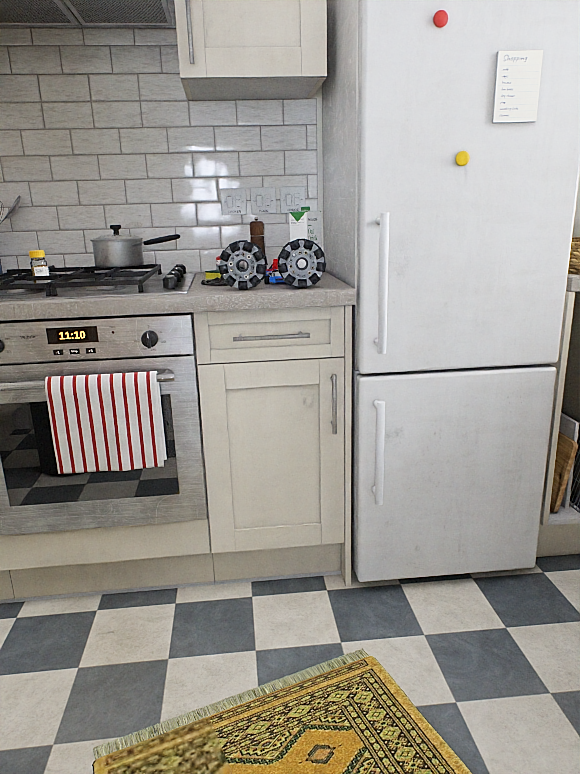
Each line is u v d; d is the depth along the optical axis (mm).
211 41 1567
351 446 1735
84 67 1835
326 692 1406
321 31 1578
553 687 1412
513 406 1630
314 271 1527
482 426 1639
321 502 1716
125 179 1942
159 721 1352
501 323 1555
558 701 1373
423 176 1426
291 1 1558
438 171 1426
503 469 1686
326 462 1679
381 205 1436
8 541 1658
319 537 1750
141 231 1993
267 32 1574
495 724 1317
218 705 1387
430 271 1496
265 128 1935
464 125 1400
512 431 1652
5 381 1499
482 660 1500
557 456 1861
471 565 1772
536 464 1691
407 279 1496
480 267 1505
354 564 1809
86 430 1484
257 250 1518
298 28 1578
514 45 1360
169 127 1909
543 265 1519
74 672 1505
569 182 1463
